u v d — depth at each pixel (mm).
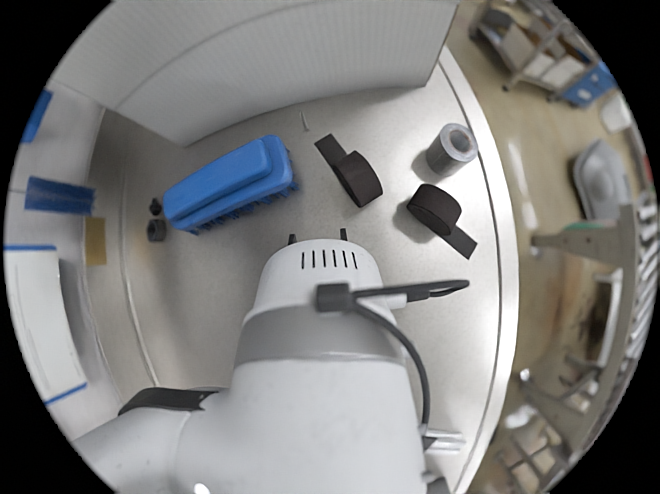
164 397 52
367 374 55
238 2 76
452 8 85
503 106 901
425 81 206
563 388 785
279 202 240
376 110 227
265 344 63
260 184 192
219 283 250
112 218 261
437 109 217
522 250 904
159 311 266
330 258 107
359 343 63
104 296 224
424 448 181
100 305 210
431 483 197
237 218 246
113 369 195
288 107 240
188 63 120
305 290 91
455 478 201
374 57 167
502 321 203
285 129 240
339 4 96
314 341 61
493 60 889
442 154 179
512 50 630
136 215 274
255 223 243
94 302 198
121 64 75
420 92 219
